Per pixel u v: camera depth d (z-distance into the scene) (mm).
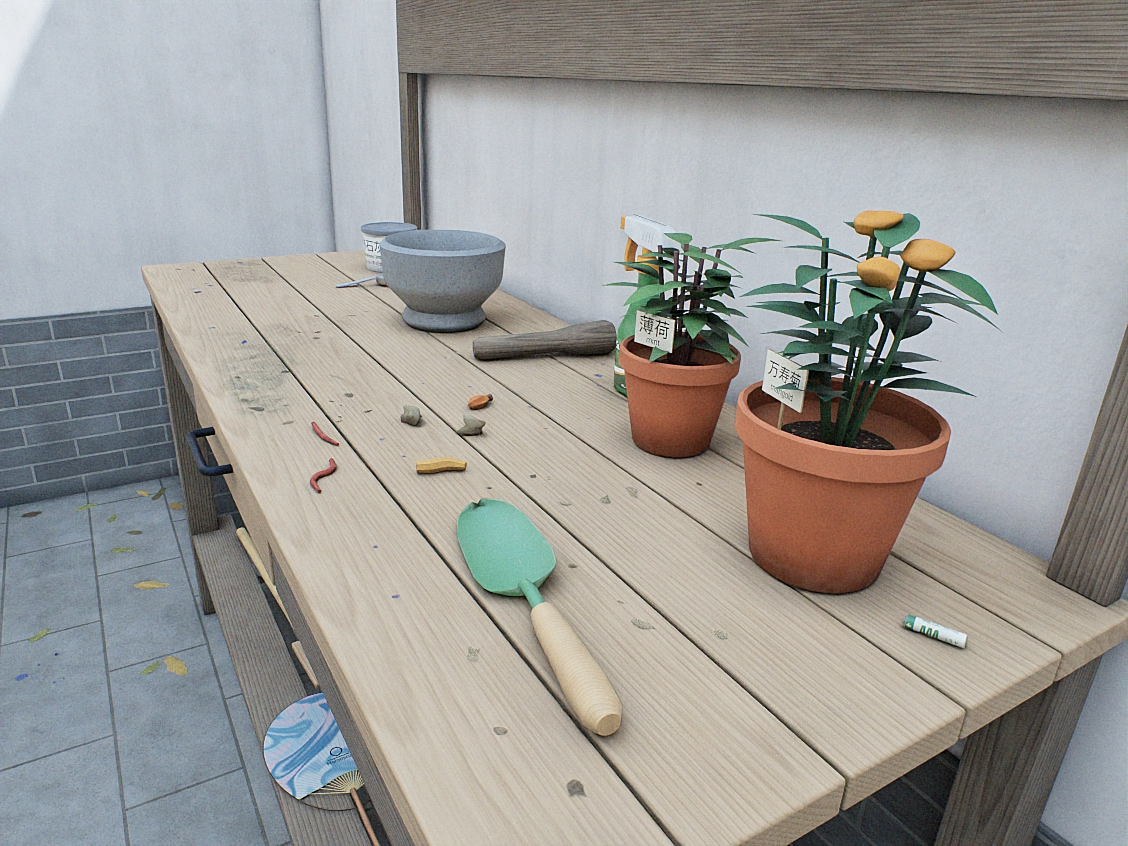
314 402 984
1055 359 689
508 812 443
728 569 675
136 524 2237
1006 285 714
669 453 866
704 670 557
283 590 826
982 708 543
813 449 577
